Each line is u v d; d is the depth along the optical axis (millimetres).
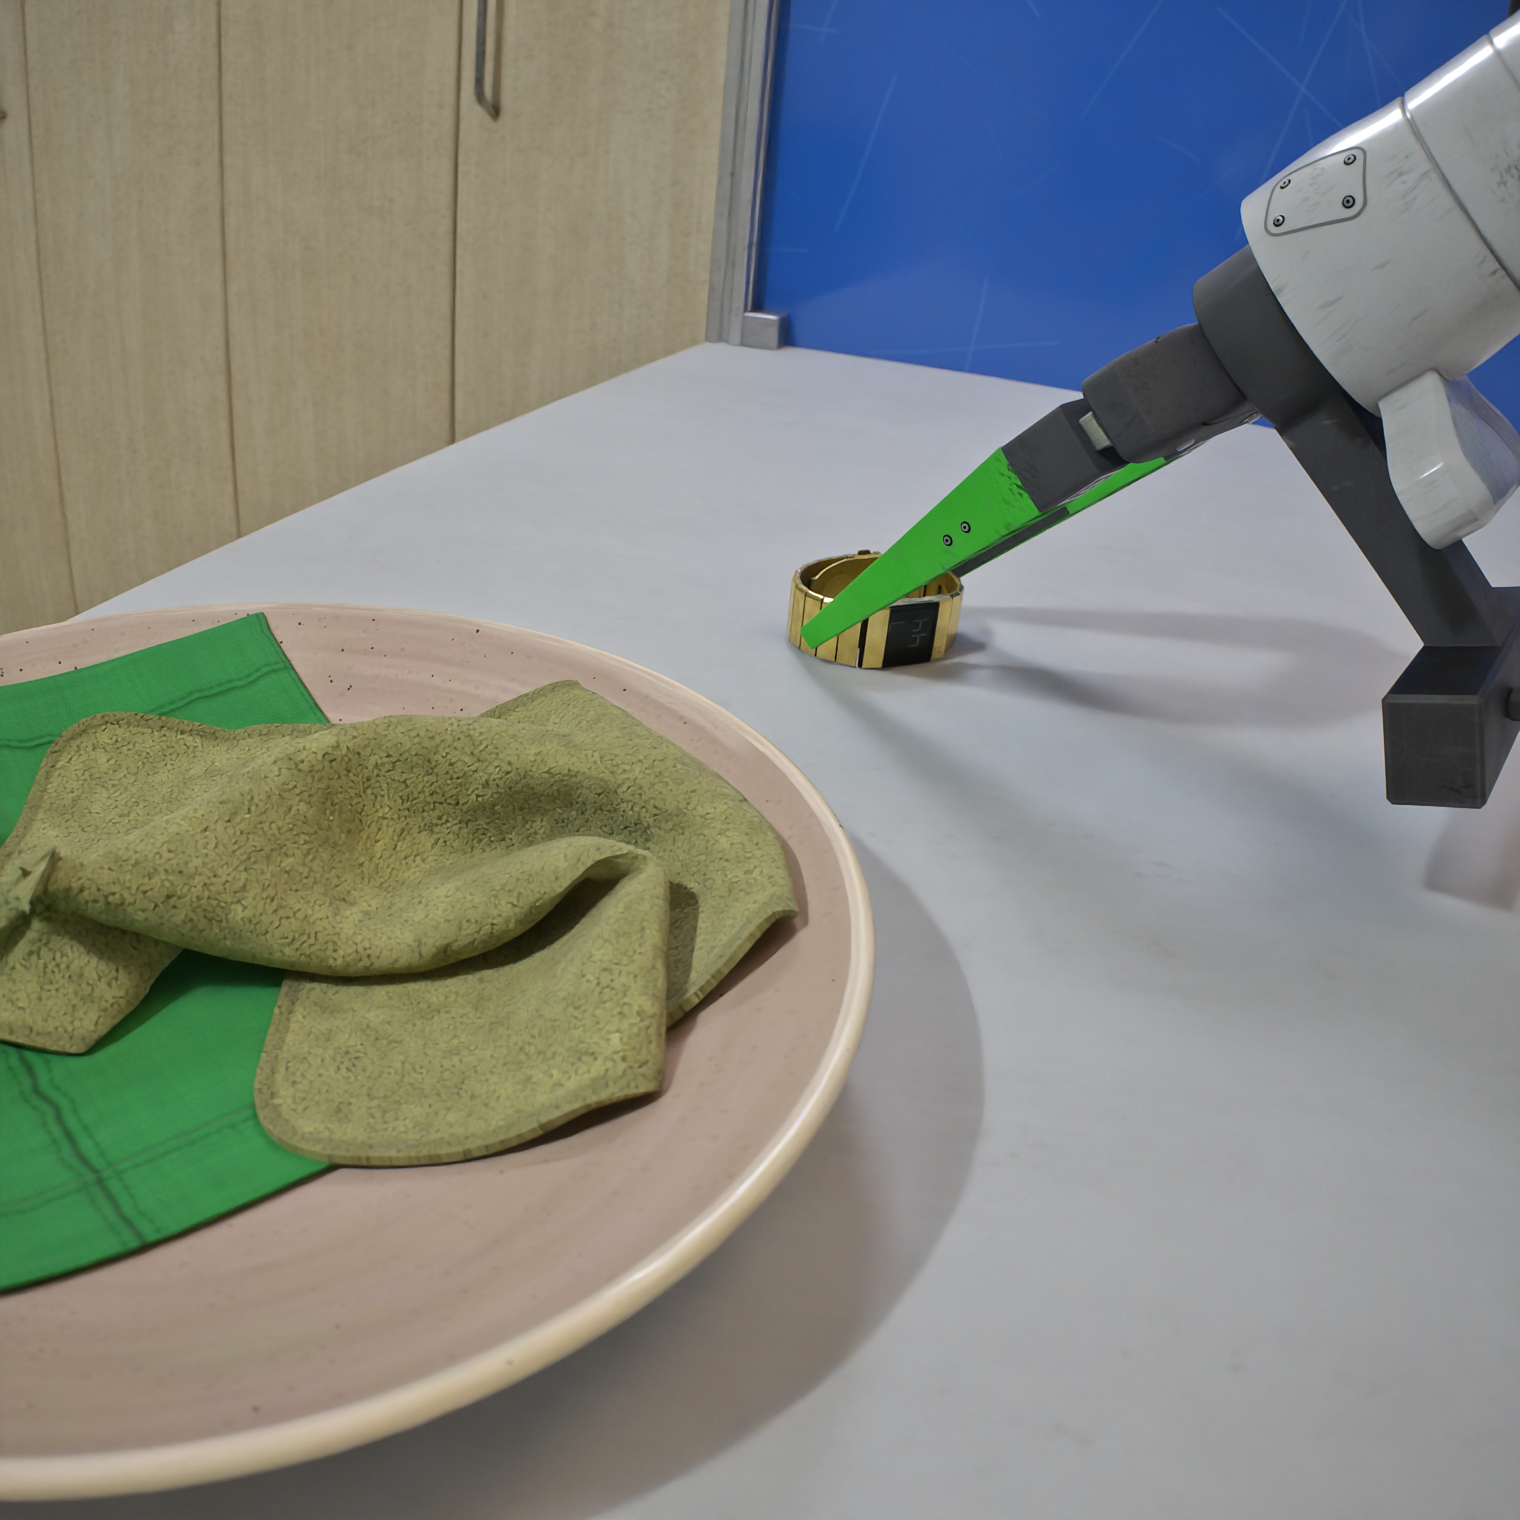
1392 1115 267
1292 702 467
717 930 256
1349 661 511
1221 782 403
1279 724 448
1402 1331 214
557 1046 234
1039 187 918
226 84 1378
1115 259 923
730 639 473
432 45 1285
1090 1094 269
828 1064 211
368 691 354
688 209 1282
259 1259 198
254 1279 192
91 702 332
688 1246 175
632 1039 228
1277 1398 201
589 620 478
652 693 337
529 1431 188
